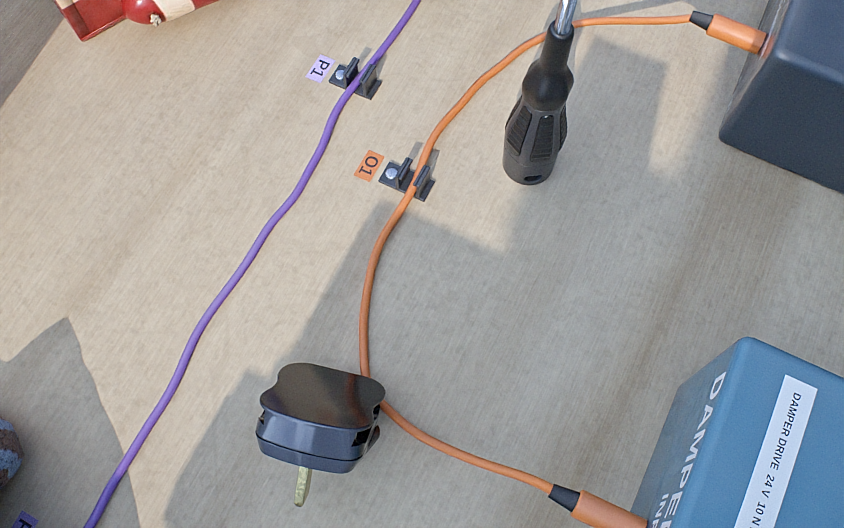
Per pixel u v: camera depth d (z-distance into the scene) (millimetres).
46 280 362
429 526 322
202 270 364
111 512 322
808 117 348
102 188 380
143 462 330
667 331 356
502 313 358
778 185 386
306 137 393
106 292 360
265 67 409
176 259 366
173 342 351
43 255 366
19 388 342
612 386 346
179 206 377
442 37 417
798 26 331
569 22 285
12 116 396
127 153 388
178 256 367
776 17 357
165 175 383
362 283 363
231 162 387
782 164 383
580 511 282
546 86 313
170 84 404
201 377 345
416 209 378
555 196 381
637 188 384
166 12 397
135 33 417
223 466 330
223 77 406
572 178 385
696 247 372
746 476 255
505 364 349
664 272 367
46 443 332
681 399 323
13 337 351
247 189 381
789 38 328
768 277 366
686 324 357
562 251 370
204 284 362
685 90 406
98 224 373
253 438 335
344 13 423
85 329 353
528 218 377
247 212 376
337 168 386
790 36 328
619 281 365
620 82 408
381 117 398
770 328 357
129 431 335
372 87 402
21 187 380
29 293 359
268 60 410
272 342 352
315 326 355
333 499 326
